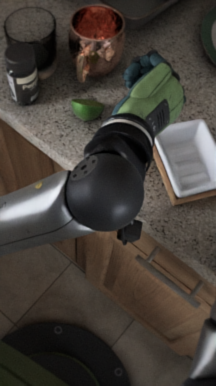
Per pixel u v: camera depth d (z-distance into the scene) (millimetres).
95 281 1268
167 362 1342
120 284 1084
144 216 585
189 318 890
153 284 884
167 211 590
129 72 482
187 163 597
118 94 677
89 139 635
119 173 353
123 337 1373
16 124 654
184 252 568
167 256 706
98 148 377
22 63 563
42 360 1193
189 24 764
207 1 801
